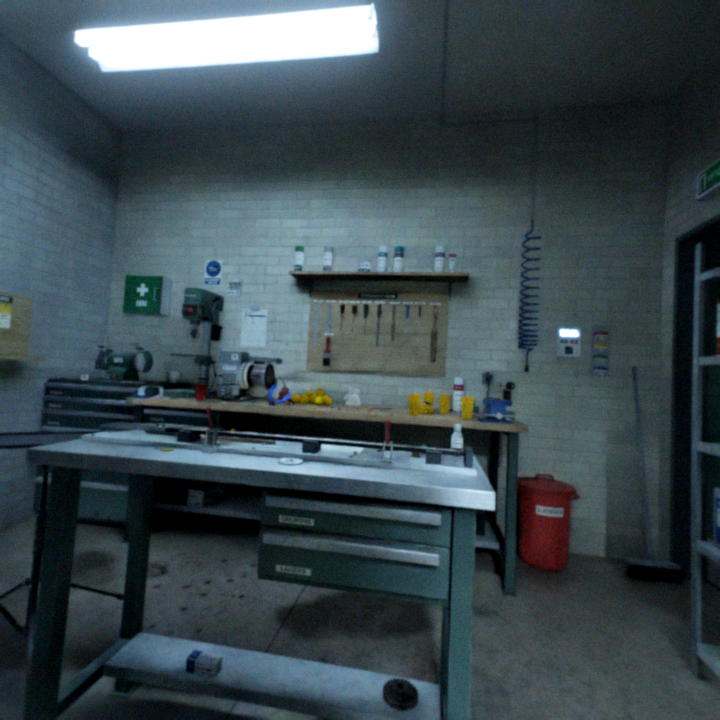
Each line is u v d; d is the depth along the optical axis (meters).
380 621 1.922
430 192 3.130
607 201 2.919
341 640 1.773
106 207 3.469
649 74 2.670
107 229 3.487
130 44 2.212
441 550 0.980
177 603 1.986
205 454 1.146
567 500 2.567
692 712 1.515
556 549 2.545
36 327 2.912
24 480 2.885
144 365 3.199
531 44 2.472
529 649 1.791
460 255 3.068
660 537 2.733
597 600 2.235
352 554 0.981
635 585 2.434
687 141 2.652
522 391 2.945
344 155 3.260
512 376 2.962
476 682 1.575
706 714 1.512
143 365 3.202
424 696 1.250
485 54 2.559
